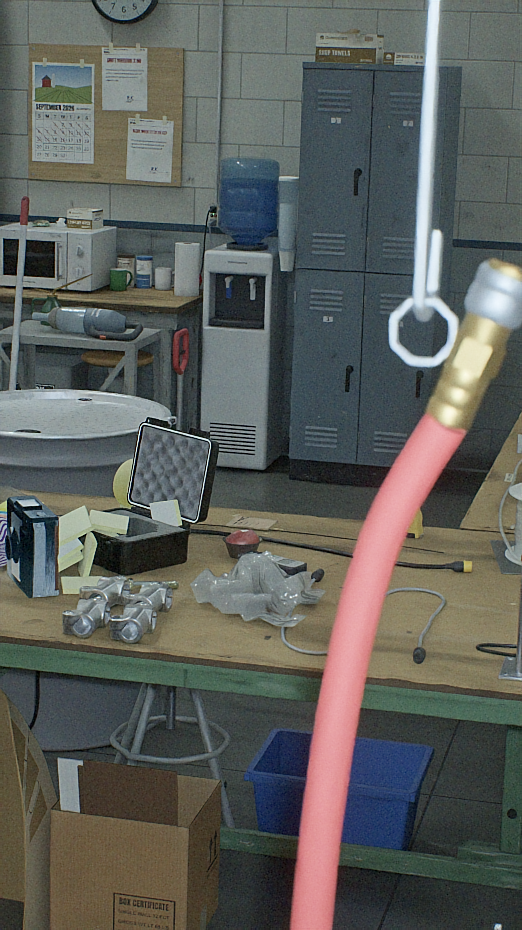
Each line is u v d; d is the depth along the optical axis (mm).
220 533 3705
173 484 3558
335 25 7916
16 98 8336
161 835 3675
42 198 8409
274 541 3662
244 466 8040
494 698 2870
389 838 4127
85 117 8259
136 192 8294
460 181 7930
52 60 8241
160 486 3593
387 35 7872
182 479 3546
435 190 7476
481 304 700
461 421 715
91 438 4629
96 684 4802
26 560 3252
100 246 8060
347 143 7522
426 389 7664
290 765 4419
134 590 3318
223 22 8032
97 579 3338
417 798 4290
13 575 3349
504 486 4211
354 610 743
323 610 3236
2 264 8056
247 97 8077
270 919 3920
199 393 8341
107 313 6194
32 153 8357
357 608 743
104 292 8062
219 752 4336
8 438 4620
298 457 7865
